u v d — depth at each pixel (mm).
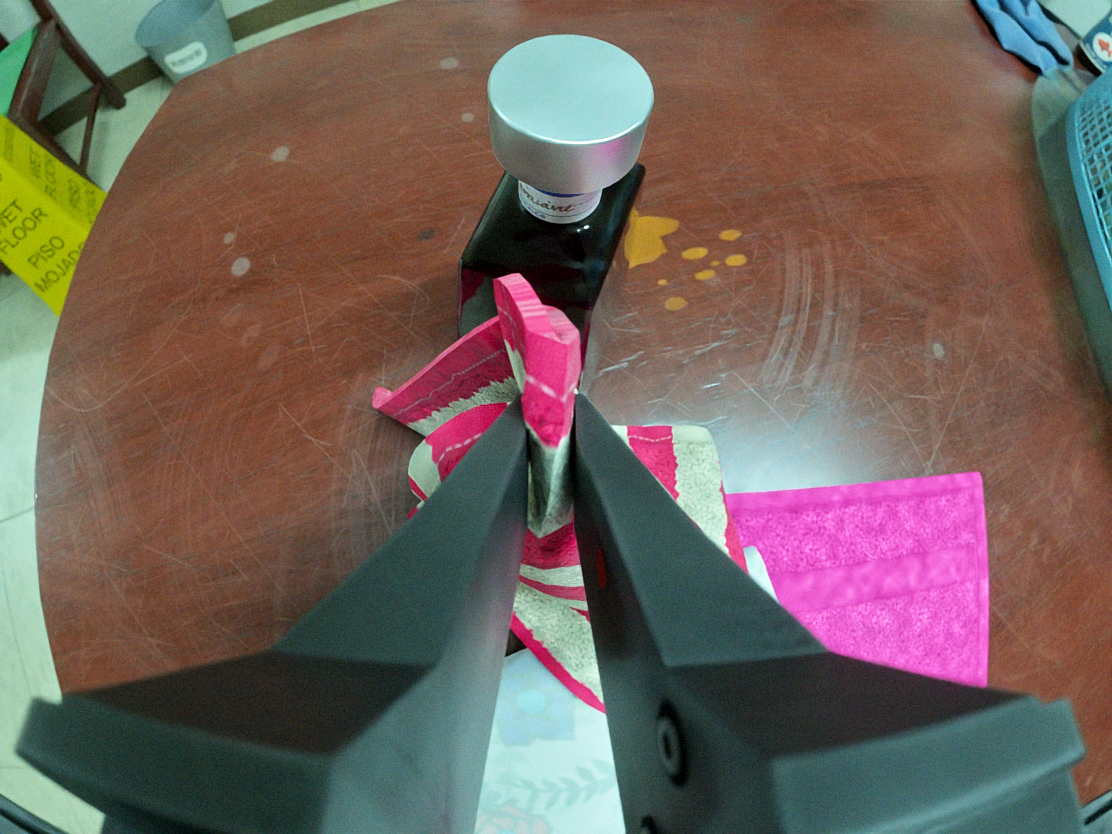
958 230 336
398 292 305
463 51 343
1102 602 285
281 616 268
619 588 65
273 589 270
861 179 338
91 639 256
